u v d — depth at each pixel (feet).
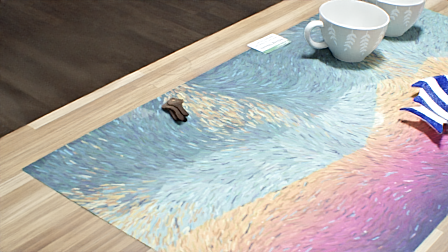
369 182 3.600
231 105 4.091
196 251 3.147
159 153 3.696
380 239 3.269
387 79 4.428
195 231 3.248
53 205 3.333
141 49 11.289
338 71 4.469
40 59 10.884
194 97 4.136
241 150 3.757
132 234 3.208
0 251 3.069
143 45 11.395
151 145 3.747
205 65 4.438
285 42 4.719
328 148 3.814
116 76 10.605
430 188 3.587
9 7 12.245
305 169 3.658
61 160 3.602
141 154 3.681
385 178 3.634
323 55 4.621
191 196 3.441
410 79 4.446
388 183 3.602
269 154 3.742
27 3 12.398
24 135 3.756
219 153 3.726
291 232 3.277
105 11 12.284
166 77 4.300
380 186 3.580
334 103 4.171
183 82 4.265
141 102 4.069
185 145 3.763
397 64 4.588
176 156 3.684
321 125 3.982
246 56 4.551
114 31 11.720
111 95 4.110
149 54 11.176
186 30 11.879
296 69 4.457
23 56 10.931
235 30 4.831
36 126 3.827
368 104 4.183
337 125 3.991
